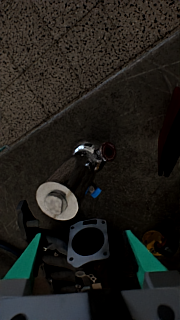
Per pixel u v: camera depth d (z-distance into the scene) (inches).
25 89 50.40
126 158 12.18
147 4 36.76
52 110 50.66
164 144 7.26
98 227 13.91
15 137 57.29
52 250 15.34
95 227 13.97
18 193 16.02
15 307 3.03
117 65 42.28
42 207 8.45
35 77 48.39
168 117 8.24
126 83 10.46
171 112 7.84
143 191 12.77
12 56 47.87
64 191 7.75
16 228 17.91
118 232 14.74
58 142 13.06
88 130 12.13
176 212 12.72
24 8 42.86
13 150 14.38
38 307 3.03
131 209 13.59
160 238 12.24
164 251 11.78
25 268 4.26
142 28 38.43
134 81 10.32
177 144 6.98
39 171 14.49
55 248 13.97
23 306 3.04
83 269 11.78
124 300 2.96
